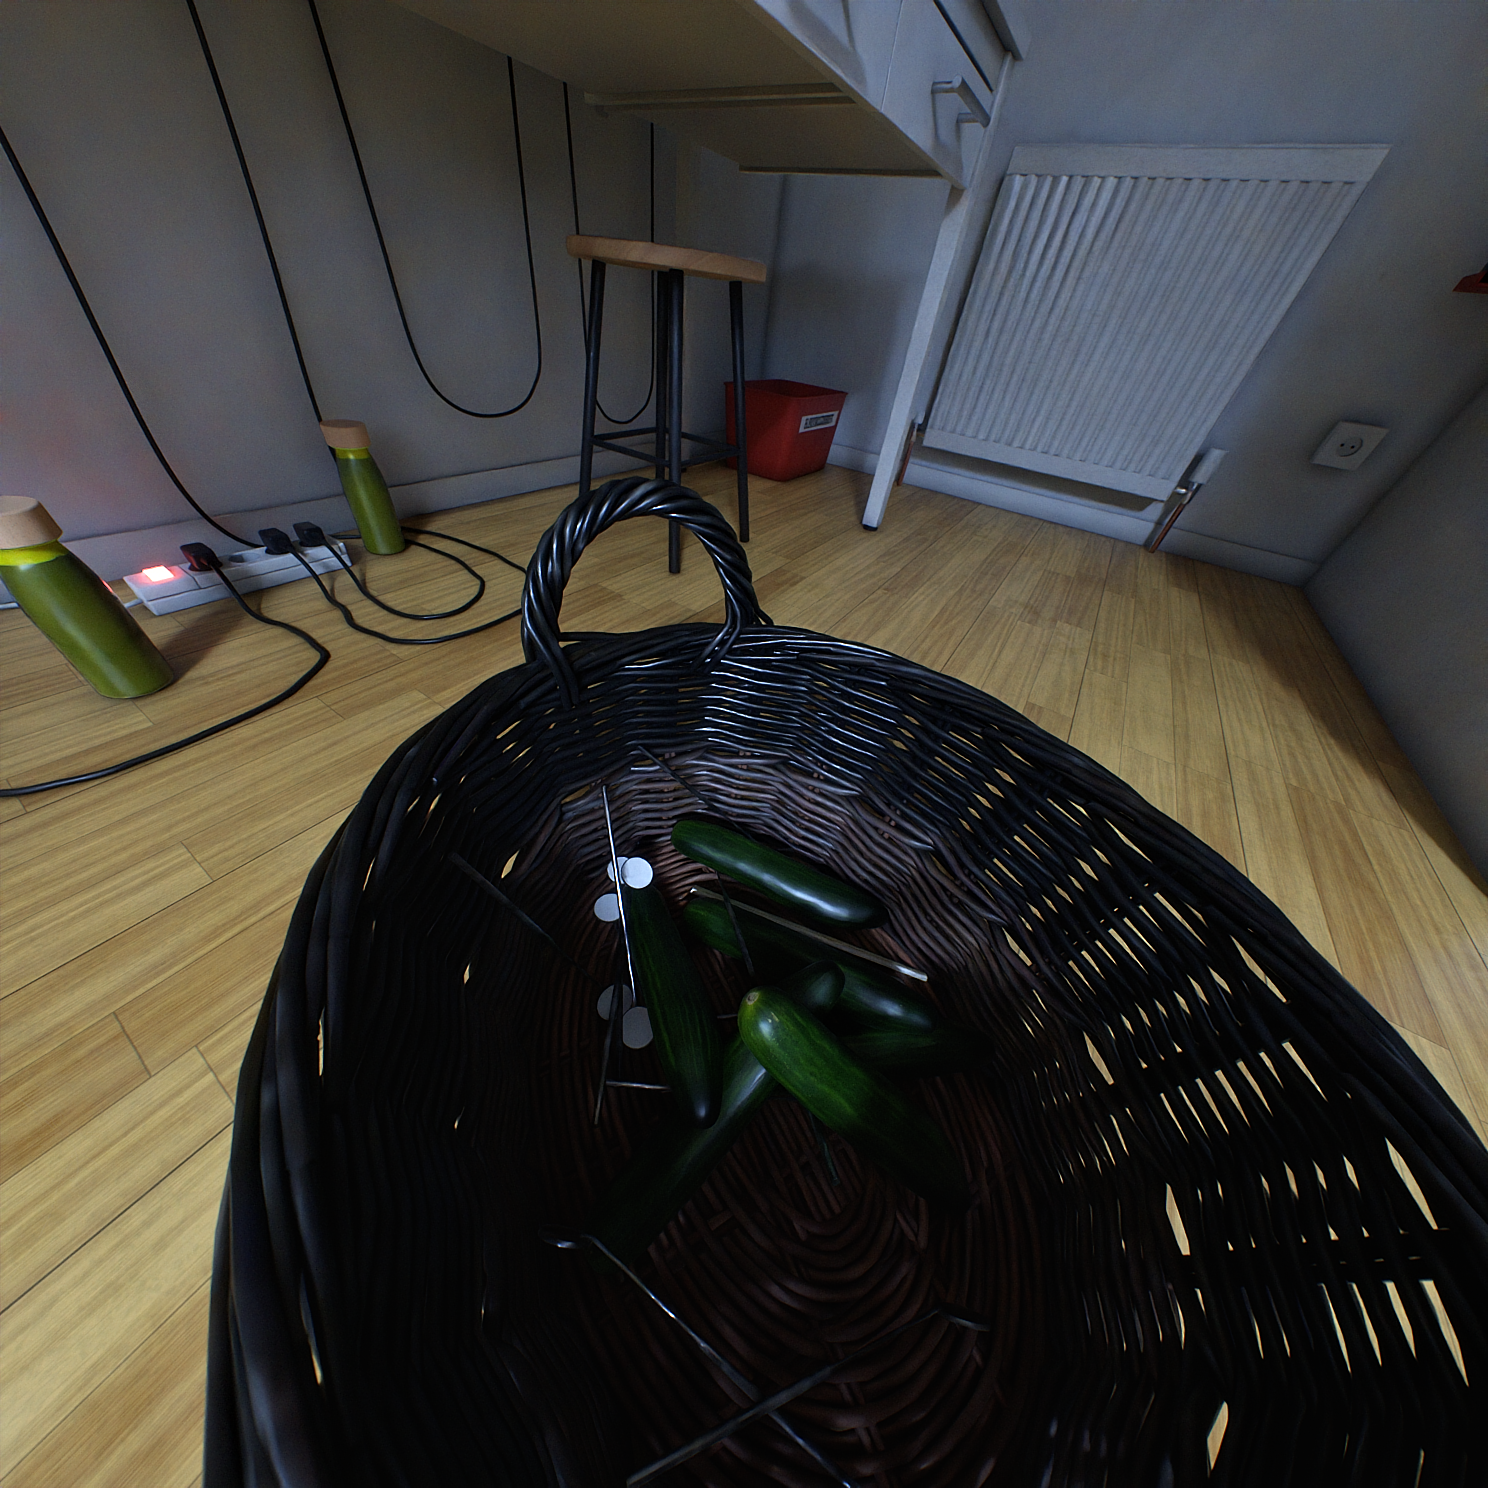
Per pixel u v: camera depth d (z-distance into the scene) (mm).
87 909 390
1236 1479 170
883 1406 241
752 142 840
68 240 599
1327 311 1076
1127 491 1329
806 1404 241
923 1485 227
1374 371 1082
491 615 779
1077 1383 246
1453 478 962
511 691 282
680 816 476
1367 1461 147
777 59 544
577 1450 187
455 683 645
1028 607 1020
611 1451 214
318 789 498
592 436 936
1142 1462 194
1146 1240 237
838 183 1412
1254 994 224
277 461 837
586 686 336
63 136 569
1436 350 1028
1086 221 1138
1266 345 1143
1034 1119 321
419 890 256
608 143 1040
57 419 647
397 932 219
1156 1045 261
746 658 369
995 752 327
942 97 683
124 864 420
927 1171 272
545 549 271
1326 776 691
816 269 1541
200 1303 253
